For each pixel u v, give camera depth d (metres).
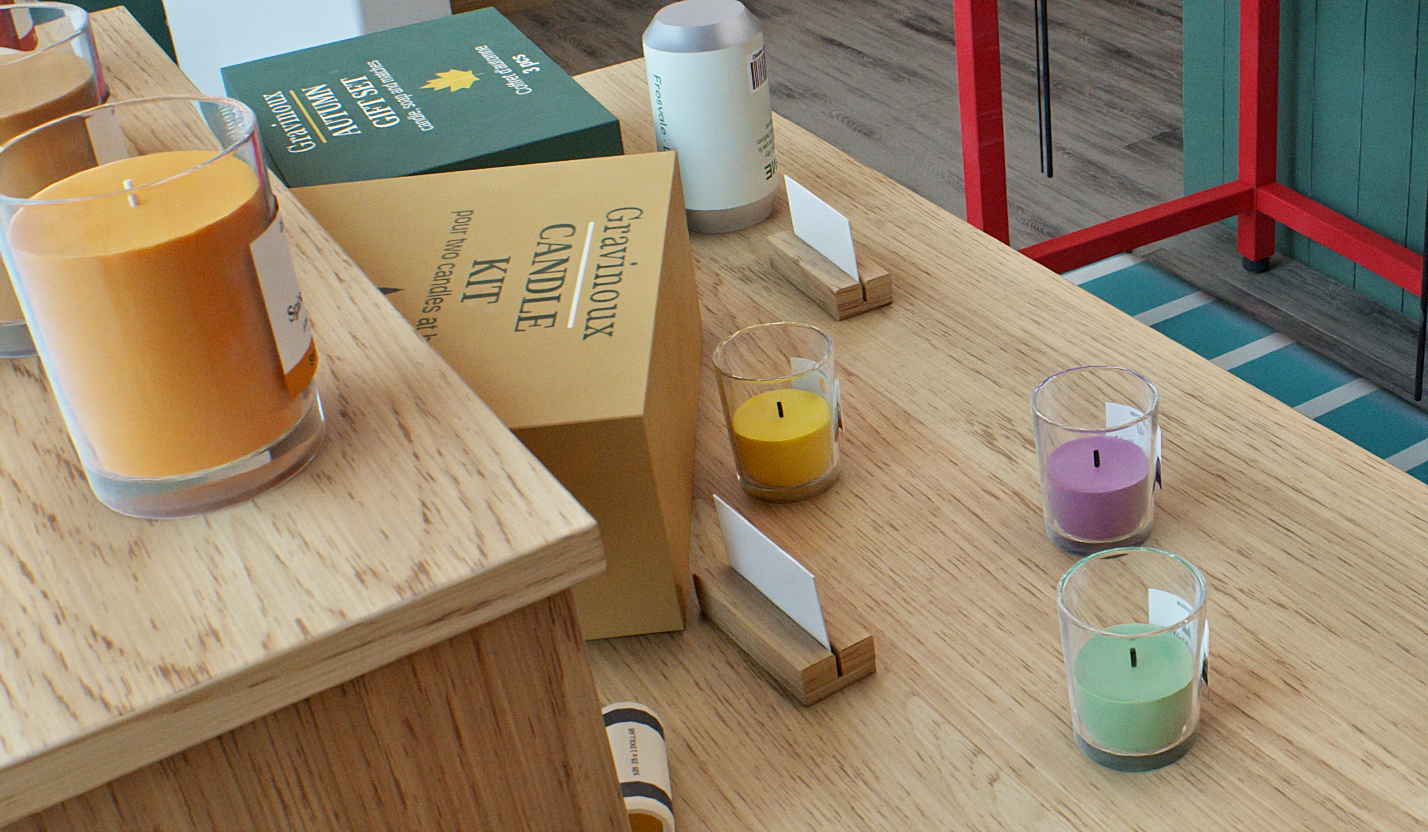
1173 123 3.126
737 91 0.966
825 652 0.661
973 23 2.142
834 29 3.526
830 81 3.280
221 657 0.427
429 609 0.458
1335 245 2.458
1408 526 0.772
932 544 0.753
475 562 0.467
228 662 0.426
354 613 0.445
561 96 0.957
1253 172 2.548
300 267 0.614
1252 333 2.474
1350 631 0.709
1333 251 2.605
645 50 0.959
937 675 0.679
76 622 0.436
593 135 0.923
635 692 0.663
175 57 3.144
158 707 0.412
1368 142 2.475
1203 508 0.781
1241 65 2.492
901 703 0.665
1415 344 2.468
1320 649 0.699
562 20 3.576
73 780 0.403
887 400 0.852
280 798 0.457
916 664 0.685
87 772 0.405
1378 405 2.318
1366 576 0.741
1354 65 2.444
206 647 0.430
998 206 2.277
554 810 0.524
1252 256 2.613
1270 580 0.737
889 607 0.715
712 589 0.692
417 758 0.483
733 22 0.957
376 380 0.547
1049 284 0.958
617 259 0.754
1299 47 2.513
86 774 0.405
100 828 0.423
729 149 0.978
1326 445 0.827
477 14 1.077
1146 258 2.675
